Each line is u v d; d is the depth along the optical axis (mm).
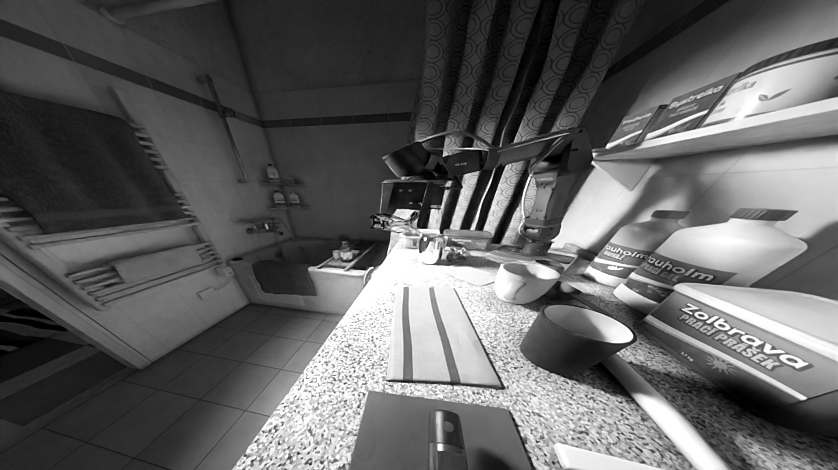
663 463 159
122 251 815
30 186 551
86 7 643
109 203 690
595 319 234
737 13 397
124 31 723
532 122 610
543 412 195
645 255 392
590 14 511
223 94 1070
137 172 741
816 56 229
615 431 180
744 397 200
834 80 229
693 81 450
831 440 175
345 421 186
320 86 1153
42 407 776
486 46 579
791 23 329
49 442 670
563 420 188
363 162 1349
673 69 497
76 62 642
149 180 772
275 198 1485
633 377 214
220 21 1006
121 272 744
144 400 805
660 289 329
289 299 1356
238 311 1386
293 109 1240
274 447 167
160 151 871
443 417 160
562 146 401
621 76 650
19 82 565
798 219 291
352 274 1092
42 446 660
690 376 234
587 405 202
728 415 194
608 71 709
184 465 618
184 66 898
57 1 596
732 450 168
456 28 563
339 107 1189
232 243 1270
